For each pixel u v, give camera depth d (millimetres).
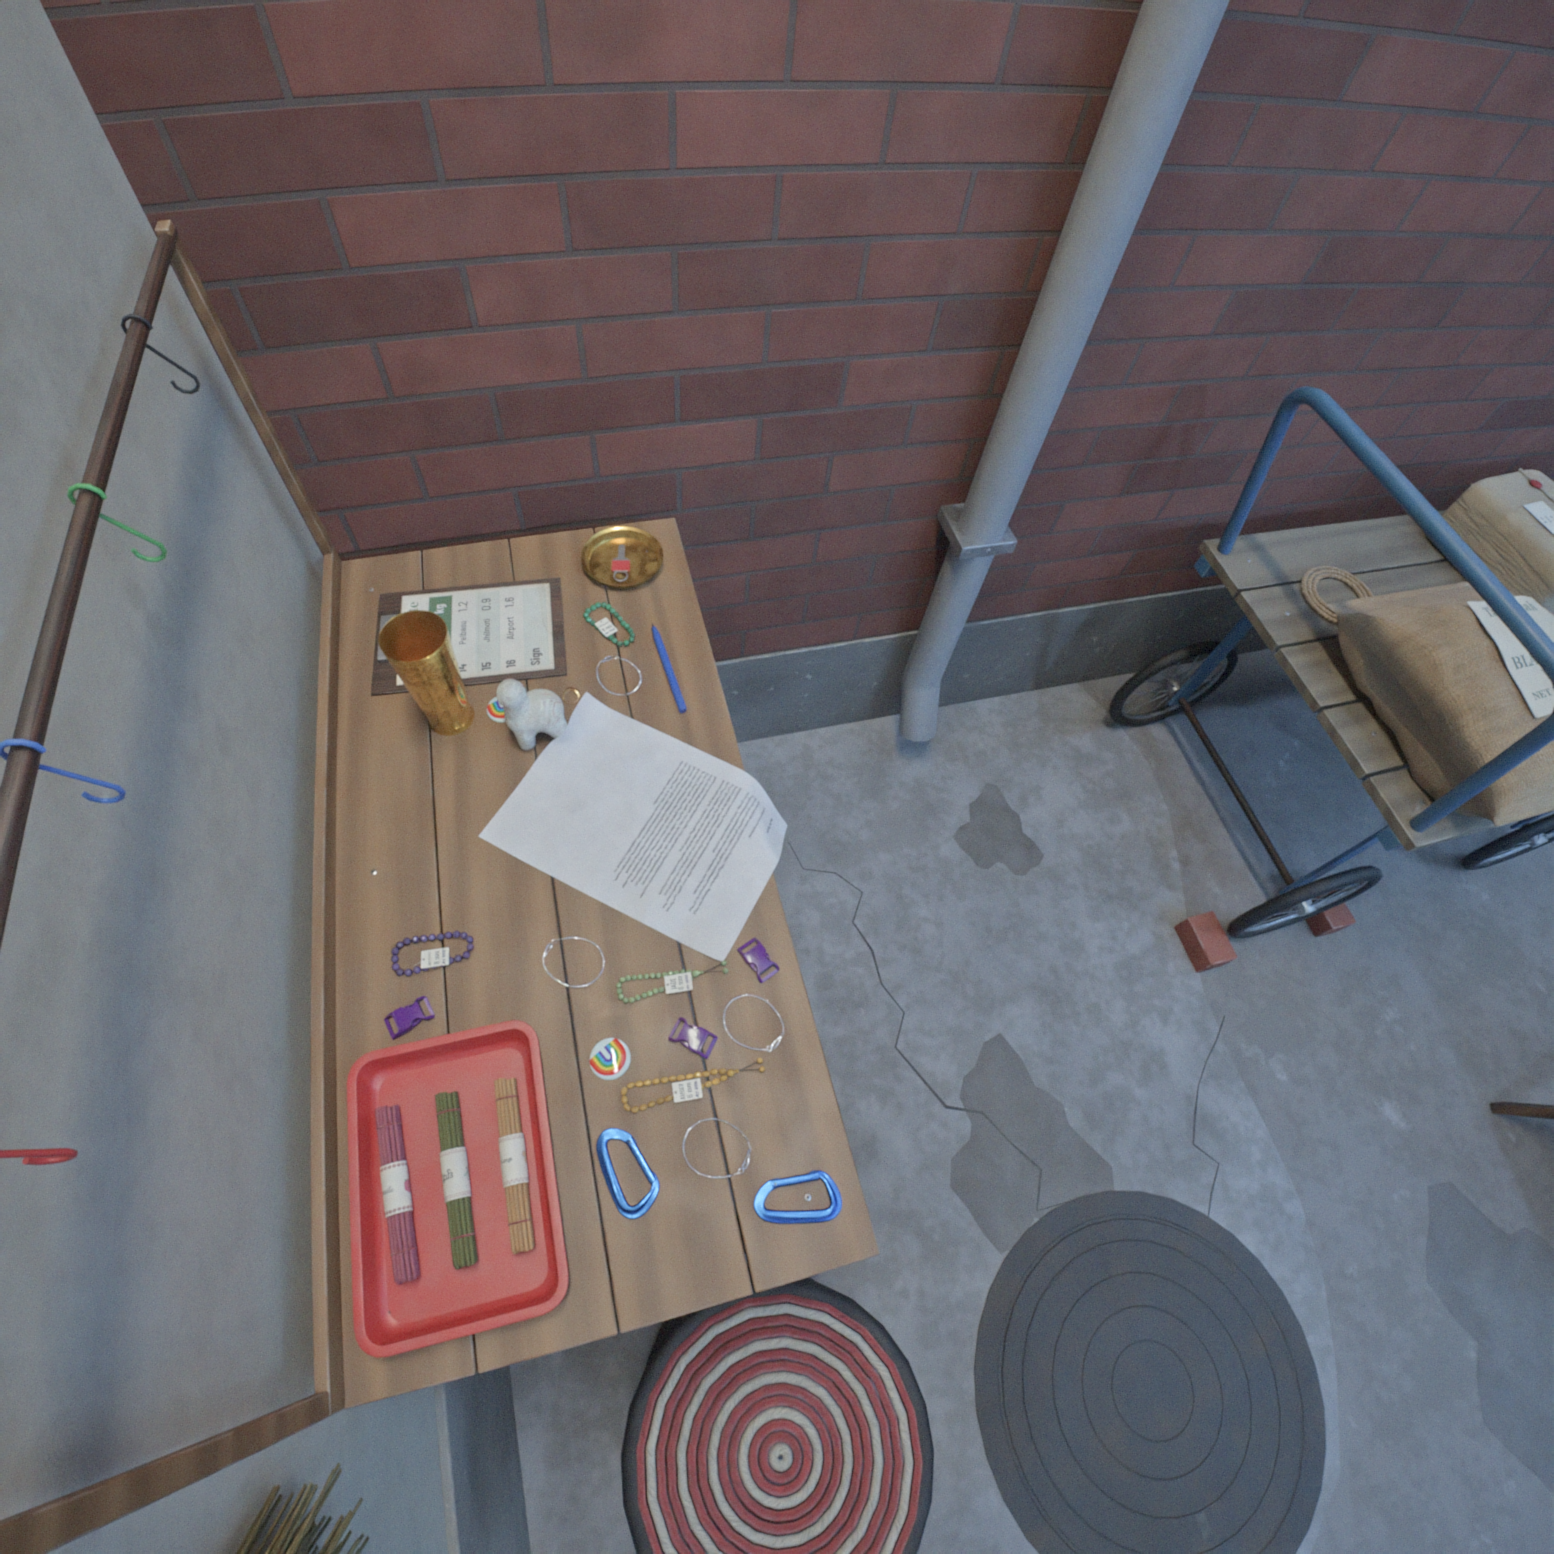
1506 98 908
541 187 763
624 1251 655
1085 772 1808
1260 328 1141
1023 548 1451
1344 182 965
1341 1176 1402
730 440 1085
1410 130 921
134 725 560
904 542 1355
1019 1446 1164
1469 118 922
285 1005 720
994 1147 1386
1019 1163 1376
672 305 902
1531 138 962
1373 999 1582
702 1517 803
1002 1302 1263
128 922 512
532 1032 716
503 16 642
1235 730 1908
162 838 571
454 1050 718
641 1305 636
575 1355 1183
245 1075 624
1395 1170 1413
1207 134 875
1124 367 1145
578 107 714
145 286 602
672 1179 686
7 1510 322
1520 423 1495
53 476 508
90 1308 405
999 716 1868
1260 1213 1360
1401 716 1140
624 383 971
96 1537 367
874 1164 1358
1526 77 889
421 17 627
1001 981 1542
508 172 744
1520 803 1013
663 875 829
